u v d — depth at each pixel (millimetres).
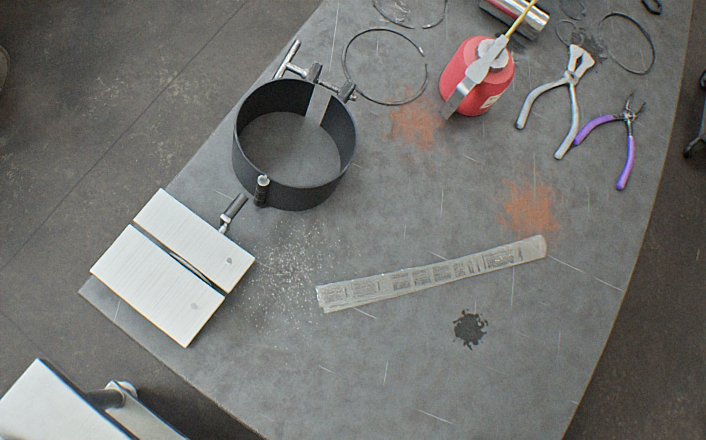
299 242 646
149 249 579
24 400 607
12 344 1361
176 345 590
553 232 641
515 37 786
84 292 617
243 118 682
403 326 595
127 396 1072
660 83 748
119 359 1351
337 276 626
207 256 576
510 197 666
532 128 713
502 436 525
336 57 766
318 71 665
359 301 610
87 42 1811
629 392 1236
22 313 1402
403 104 731
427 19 799
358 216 660
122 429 602
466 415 541
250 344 590
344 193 674
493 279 617
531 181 676
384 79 750
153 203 603
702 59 1796
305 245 644
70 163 1611
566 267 618
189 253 577
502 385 554
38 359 633
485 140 705
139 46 1802
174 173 1598
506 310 597
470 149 699
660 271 1406
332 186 620
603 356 1299
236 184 681
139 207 1550
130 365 1344
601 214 650
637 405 1213
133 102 1706
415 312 602
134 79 1744
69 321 1396
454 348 580
